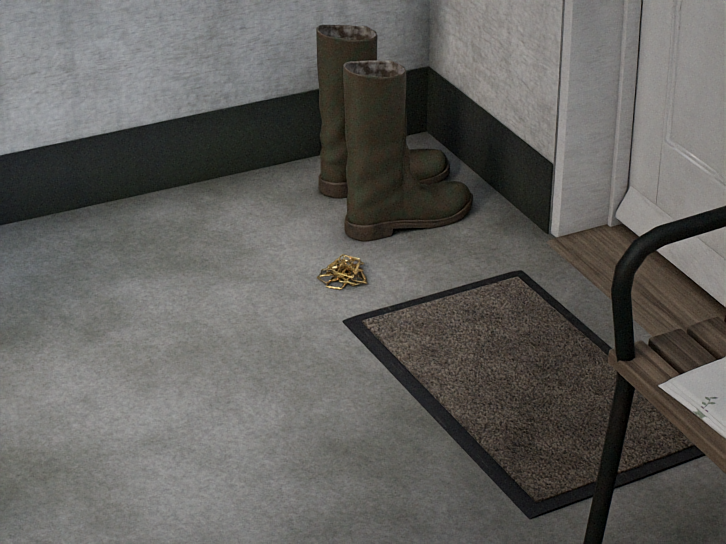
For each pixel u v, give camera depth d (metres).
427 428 2.940
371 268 3.418
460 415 2.949
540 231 3.492
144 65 3.627
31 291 3.434
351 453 2.897
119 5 3.551
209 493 2.832
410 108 3.880
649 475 2.761
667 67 3.228
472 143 3.719
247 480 2.855
